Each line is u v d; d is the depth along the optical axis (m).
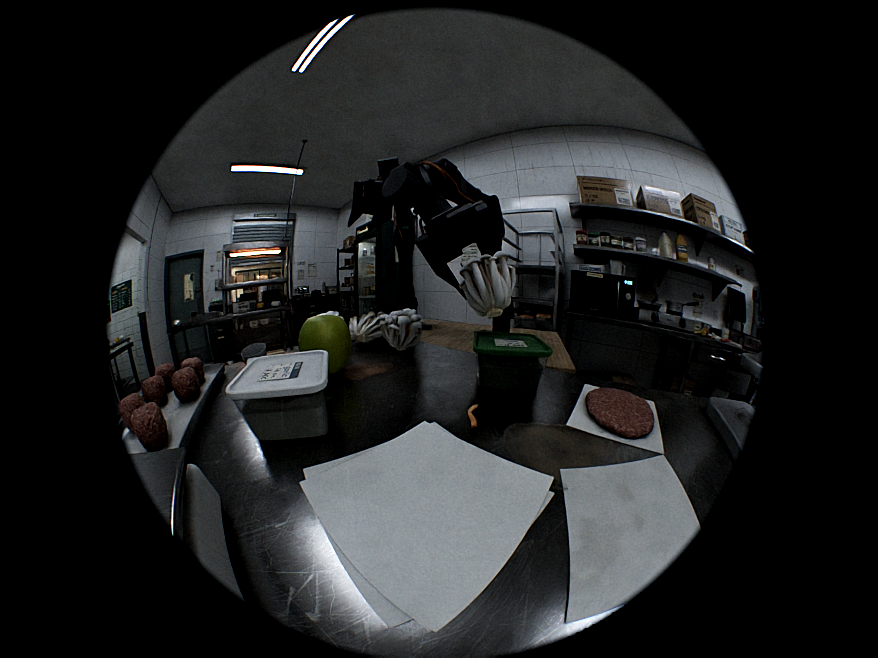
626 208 0.877
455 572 0.051
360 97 0.880
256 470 0.098
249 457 0.108
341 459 0.132
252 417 0.123
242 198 1.953
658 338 1.070
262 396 0.121
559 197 1.435
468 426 0.194
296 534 0.061
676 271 0.826
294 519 0.072
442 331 0.817
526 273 1.729
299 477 0.109
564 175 1.317
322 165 1.997
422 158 2.232
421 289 2.741
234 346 2.421
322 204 3.426
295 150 1.427
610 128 0.716
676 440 0.087
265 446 0.129
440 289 2.547
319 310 3.581
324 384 0.153
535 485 0.105
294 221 3.138
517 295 1.915
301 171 1.898
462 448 0.153
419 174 0.271
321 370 0.180
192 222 1.333
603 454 0.121
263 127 0.751
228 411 0.157
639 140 0.552
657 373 1.061
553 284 1.704
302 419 0.149
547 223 1.594
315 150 1.585
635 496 0.063
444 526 0.082
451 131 1.587
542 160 1.393
